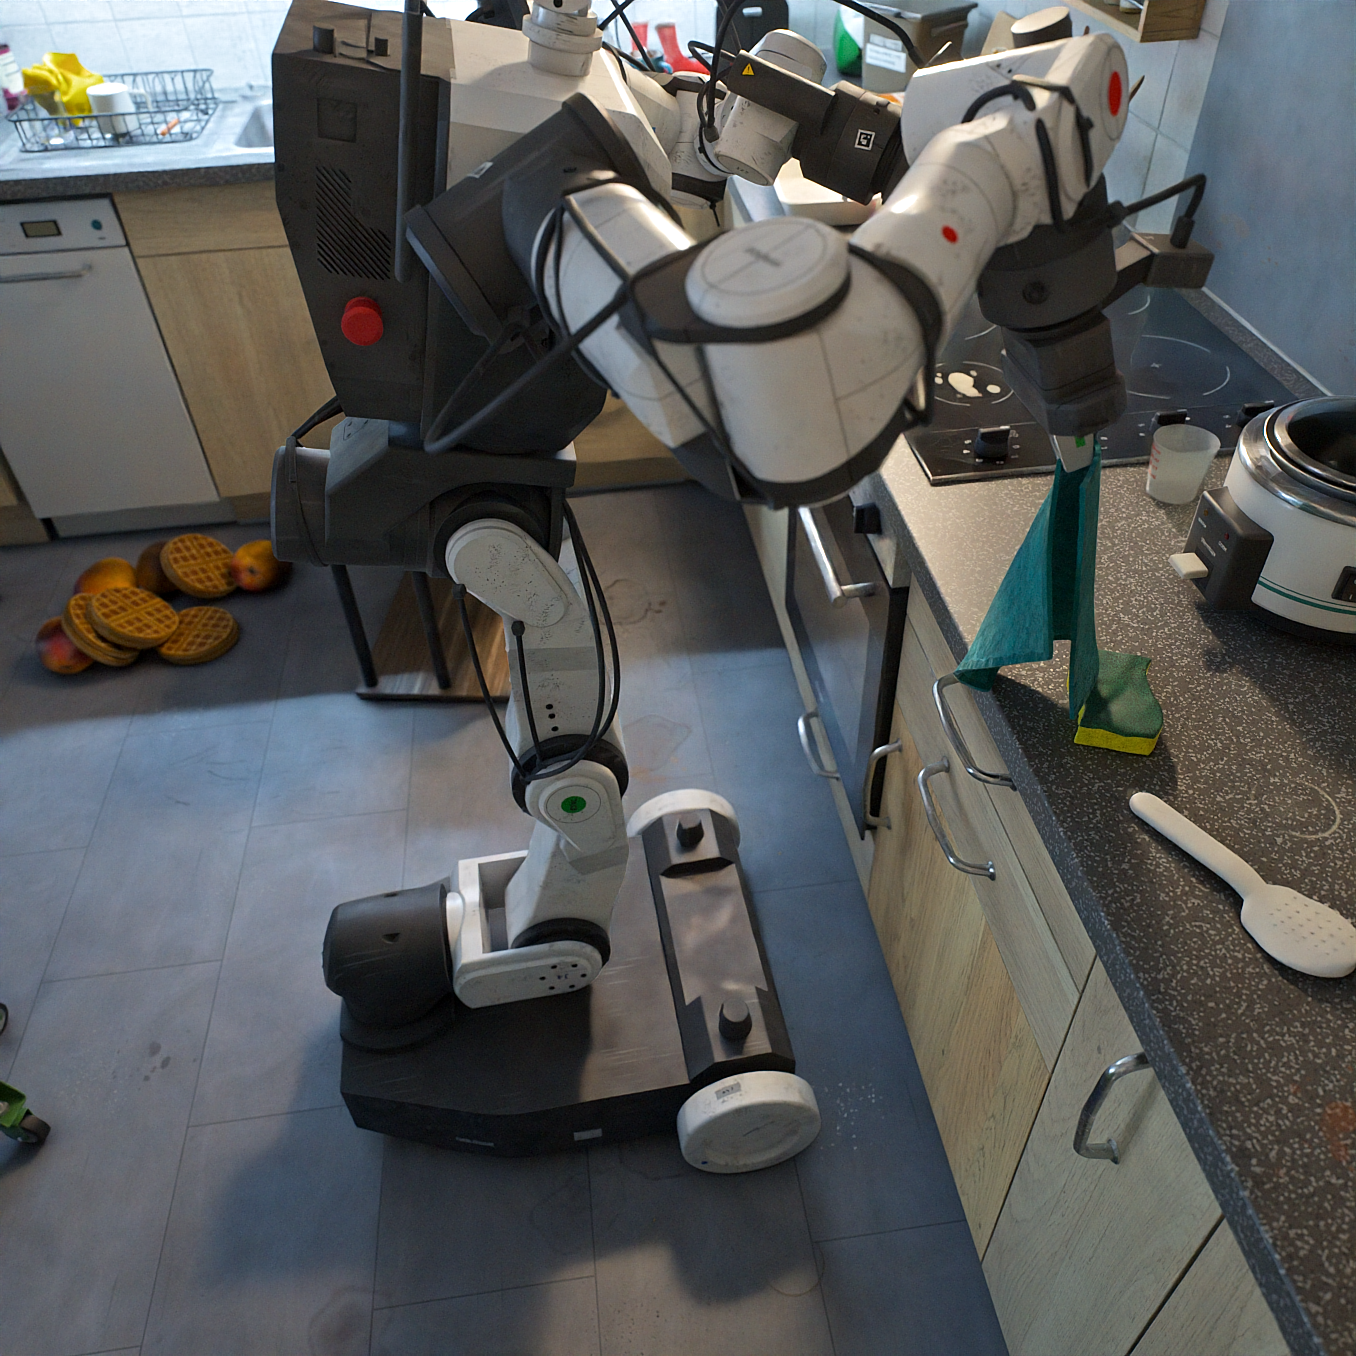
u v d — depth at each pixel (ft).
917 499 4.202
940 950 4.687
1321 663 3.452
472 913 5.098
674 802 6.202
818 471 1.894
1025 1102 3.857
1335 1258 2.176
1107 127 2.103
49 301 7.996
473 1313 4.896
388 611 8.505
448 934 5.090
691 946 5.525
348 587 7.293
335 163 2.703
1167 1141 2.842
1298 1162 2.315
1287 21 4.715
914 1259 5.006
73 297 7.999
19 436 8.628
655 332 1.764
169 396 8.572
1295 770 3.125
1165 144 5.727
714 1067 5.015
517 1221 5.181
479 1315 4.889
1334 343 4.638
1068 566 3.103
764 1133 5.156
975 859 4.102
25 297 7.957
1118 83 2.113
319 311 2.927
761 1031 5.092
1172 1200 2.851
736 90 3.303
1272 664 3.456
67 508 9.080
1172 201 5.720
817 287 1.660
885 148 3.314
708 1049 5.048
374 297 2.928
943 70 2.226
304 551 3.560
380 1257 5.082
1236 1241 2.561
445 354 3.013
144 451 8.841
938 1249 5.035
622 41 9.065
